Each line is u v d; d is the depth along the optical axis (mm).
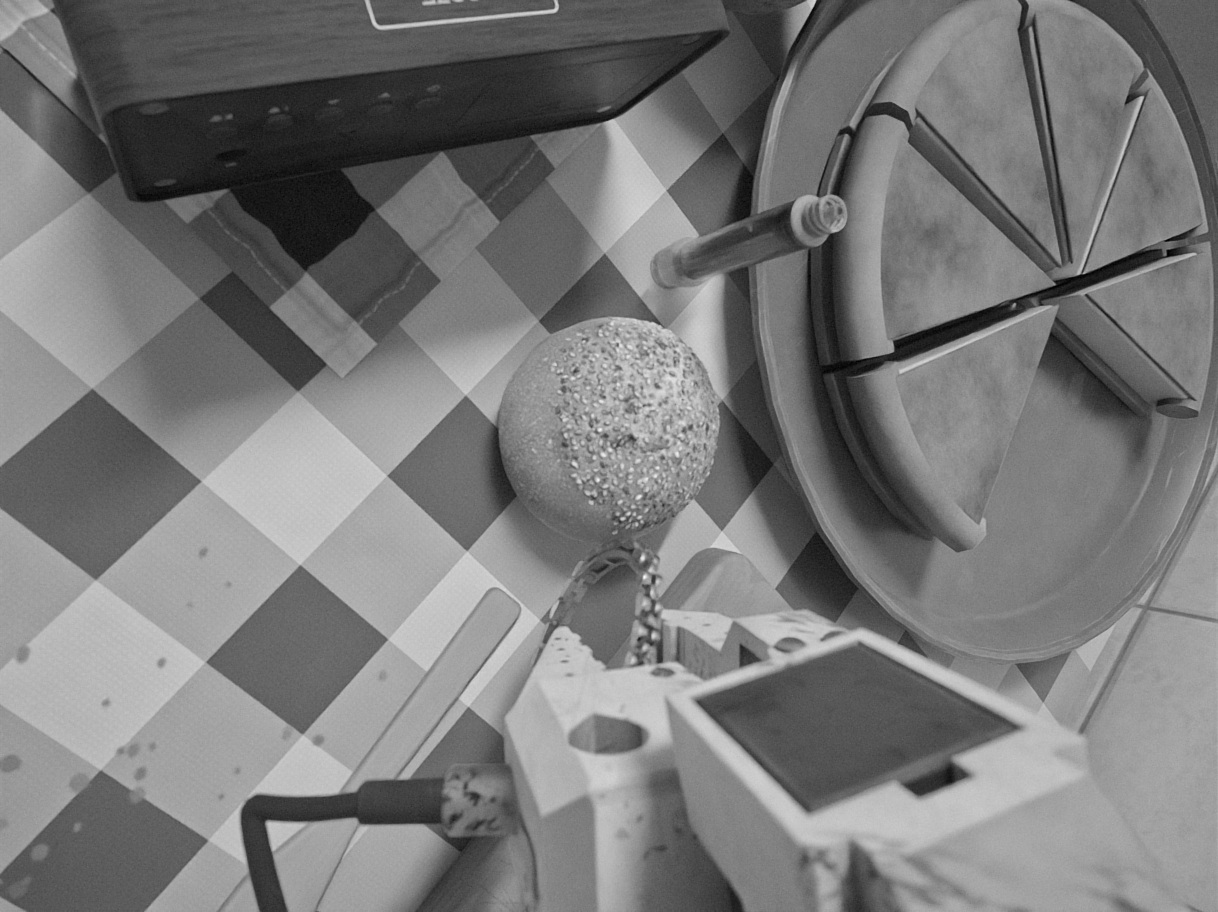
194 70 141
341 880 226
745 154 288
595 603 263
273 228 212
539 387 226
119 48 136
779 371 296
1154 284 359
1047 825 64
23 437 188
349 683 226
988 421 306
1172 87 390
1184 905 60
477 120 217
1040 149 327
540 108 222
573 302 256
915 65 285
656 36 187
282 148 191
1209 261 382
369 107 179
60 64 189
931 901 60
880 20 316
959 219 295
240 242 208
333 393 222
